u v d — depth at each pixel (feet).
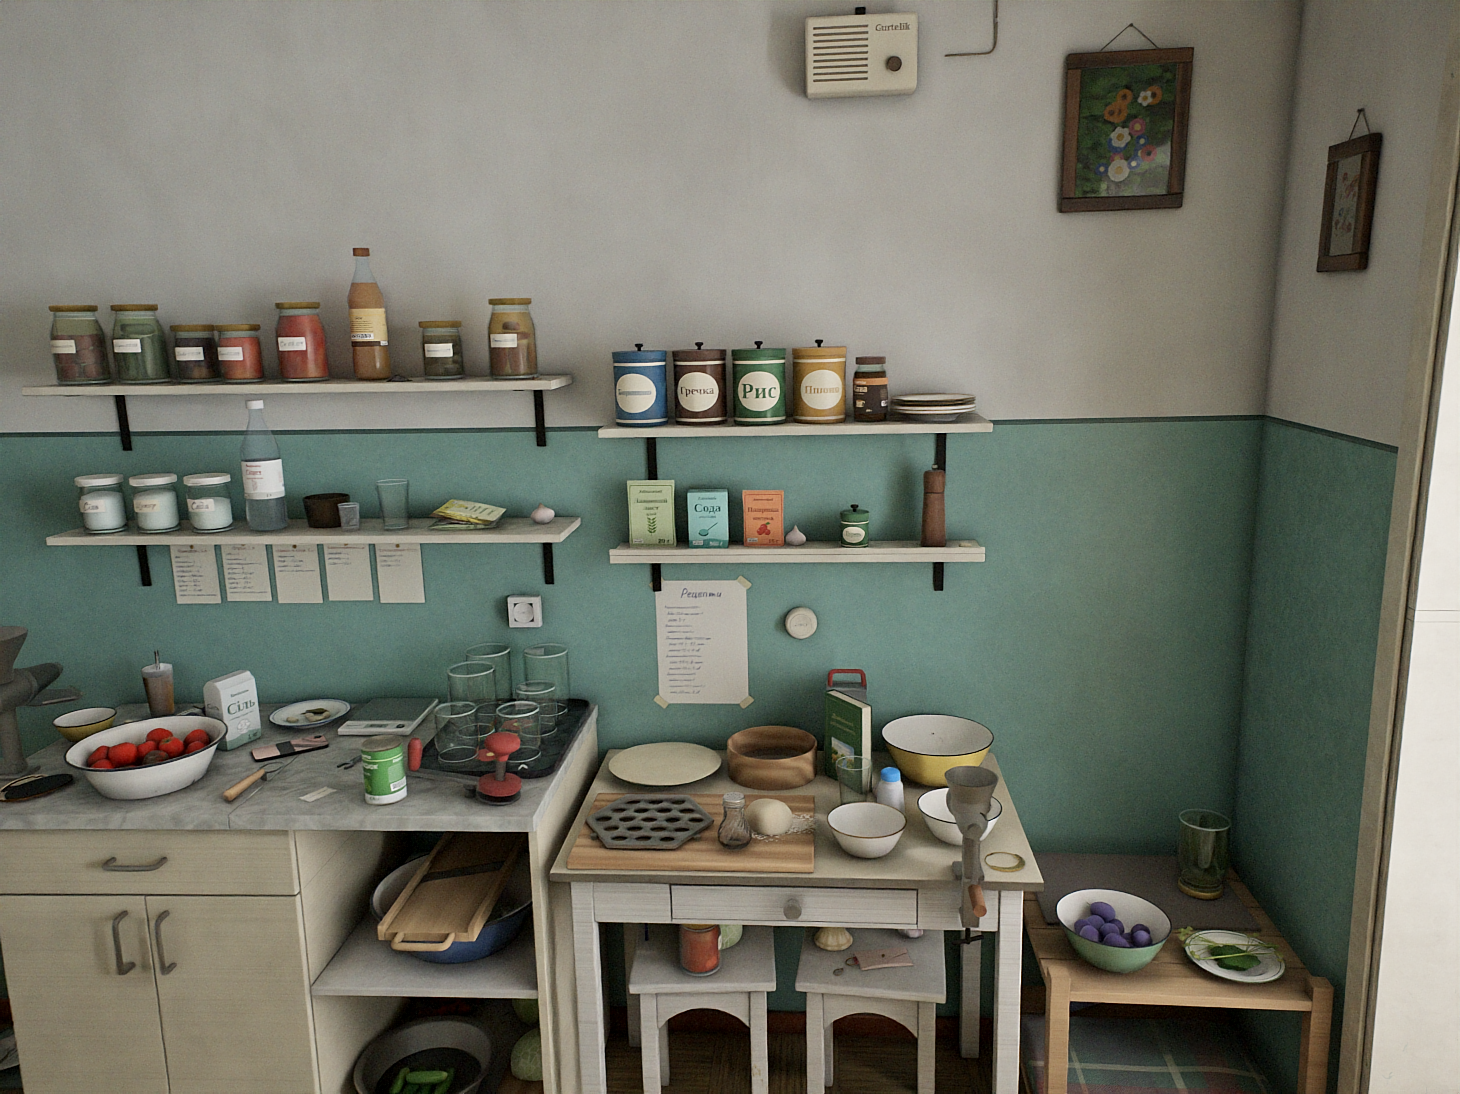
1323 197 6.919
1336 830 6.782
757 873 6.733
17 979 7.358
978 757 7.693
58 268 8.247
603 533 8.356
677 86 7.640
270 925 7.137
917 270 7.774
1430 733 6.001
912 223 7.710
